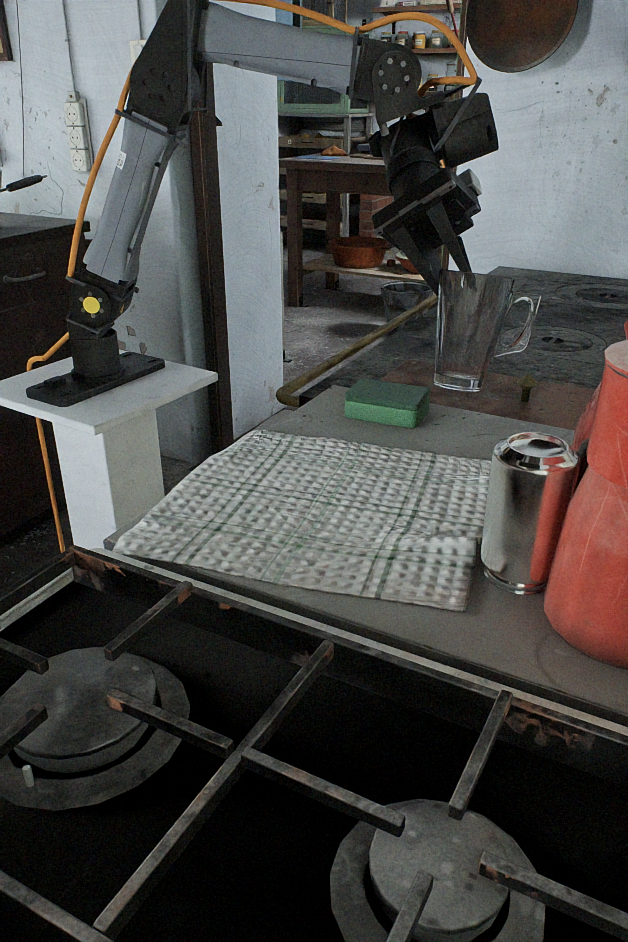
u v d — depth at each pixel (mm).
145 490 1076
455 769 462
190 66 795
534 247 1864
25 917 355
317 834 421
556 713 457
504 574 607
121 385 1000
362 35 5703
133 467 1043
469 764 415
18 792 443
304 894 390
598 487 516
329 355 3851
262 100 2610
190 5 769
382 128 815
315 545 678
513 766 464
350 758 469
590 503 521
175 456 2766
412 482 786
